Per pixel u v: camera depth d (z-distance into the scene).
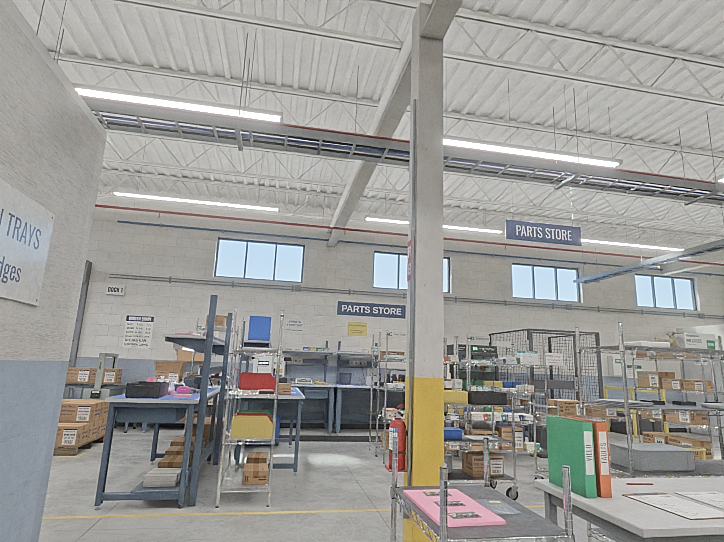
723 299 11.276
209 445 5.067
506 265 10.261
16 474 2.256
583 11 4.120
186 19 4.452
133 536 3.159
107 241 8.665
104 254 8.608
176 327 8.607
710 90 5.184
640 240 11.084
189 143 6.958
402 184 8.282
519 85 5.222
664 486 2.046
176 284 8.761
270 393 4.181
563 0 4.055
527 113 5.782
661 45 4.561
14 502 2.257
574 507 1.859
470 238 10.214
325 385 8.138
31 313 2.280
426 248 3.043
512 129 6.179
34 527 2.474
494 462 4.508
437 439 2.803
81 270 2.812
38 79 2.184
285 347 8.935
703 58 4.618
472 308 9.889
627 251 10.988
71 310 2.718
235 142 3.989
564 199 8.701
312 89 5.447
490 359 6.612
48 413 2.533
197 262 8.921
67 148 2.519
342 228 7.848
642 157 6.867
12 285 2.079
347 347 9.179
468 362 6.327
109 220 8.747
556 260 10.467
